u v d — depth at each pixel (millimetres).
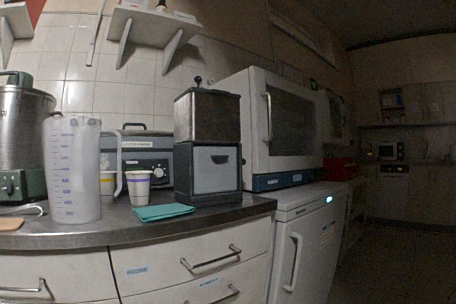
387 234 1716
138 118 912
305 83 1722
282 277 552
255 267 508
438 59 1312
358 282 1074
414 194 1605
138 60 896
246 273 489
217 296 437
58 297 239
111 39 798
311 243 642
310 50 1855
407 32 1615
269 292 569
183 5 1017
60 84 694
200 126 454
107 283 298
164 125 985
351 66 2732
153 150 639
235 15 1247
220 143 527
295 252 582
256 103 663
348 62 2664
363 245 1639
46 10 582
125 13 622
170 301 368
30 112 374
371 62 2392
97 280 288
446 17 772
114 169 570
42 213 322
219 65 1166
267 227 527
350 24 2022
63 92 706
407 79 1896
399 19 1446
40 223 267
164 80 978
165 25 752
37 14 528
